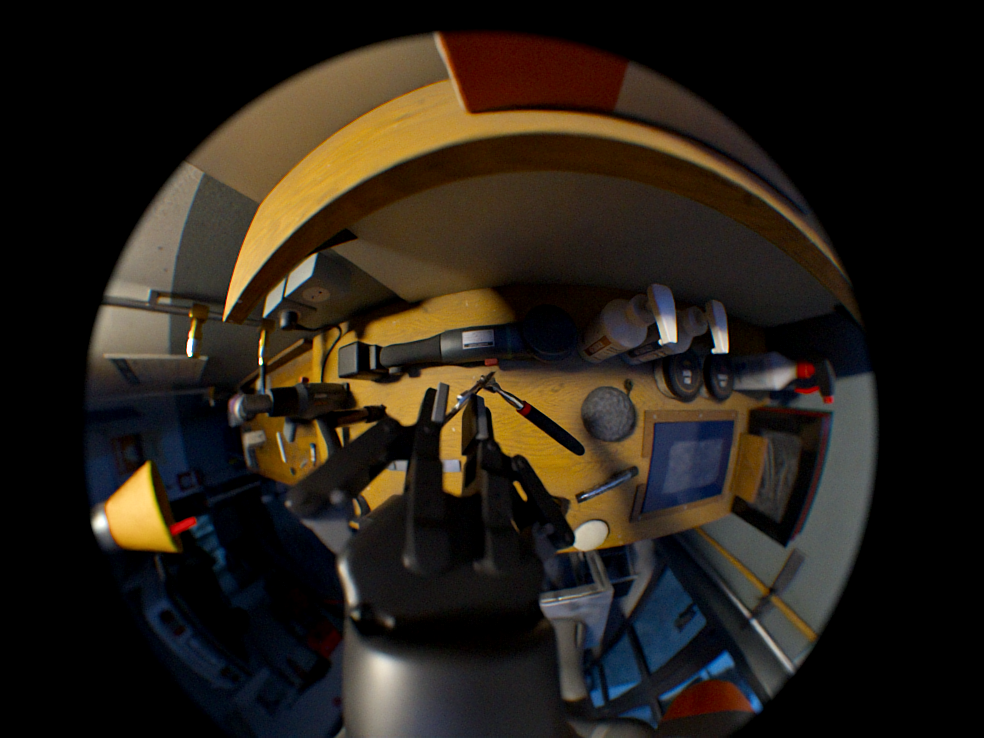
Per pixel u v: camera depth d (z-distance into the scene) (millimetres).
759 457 179
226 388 569
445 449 397
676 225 89
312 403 317
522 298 326
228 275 98
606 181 75
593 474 349
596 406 277
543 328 243
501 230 175
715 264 109
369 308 392
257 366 493
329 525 53
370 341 397
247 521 3245
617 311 170
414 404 396
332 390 371
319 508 51
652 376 296
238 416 279
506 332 283
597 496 352
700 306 232
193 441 863
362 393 419
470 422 124
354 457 67
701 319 115
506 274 285
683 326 139
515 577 65
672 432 292
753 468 194
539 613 58
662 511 317
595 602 404
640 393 307
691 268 145
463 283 311
